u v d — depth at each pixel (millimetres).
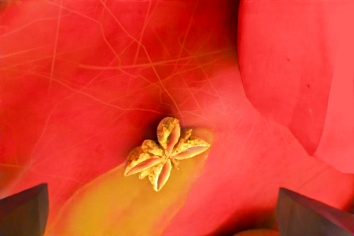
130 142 196
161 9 159
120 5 150
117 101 177
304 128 151
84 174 195
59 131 172
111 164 199
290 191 168
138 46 164
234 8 175
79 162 188
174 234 265
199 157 228
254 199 286
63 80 158
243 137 235
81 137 180
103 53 159
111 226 227
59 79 157
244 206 285
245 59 163
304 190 313
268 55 148
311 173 301
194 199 251
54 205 198
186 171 228
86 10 145
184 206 251
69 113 169
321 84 135
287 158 272
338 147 143
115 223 229
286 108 156
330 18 125
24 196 151
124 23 155
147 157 193
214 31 178
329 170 312
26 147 170
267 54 148
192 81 190
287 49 141
